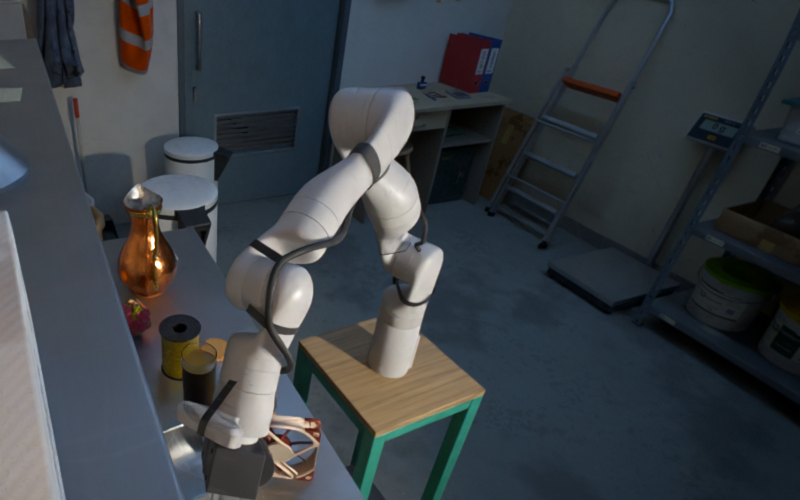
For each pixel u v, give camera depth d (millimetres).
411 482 1866
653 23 2769
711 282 2379
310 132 3584
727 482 1884
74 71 2729
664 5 2707
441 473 1322
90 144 3066
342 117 745
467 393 1165
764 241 2151
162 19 2844
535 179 3592
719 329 2407
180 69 3010
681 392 2251
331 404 2163
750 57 2412
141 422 269
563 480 1883
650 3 2766
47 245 412
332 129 764
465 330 2572
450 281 2922
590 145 3195
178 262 1384
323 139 3639
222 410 615
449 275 2972
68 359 307
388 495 1822
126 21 2692
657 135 2840
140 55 2784
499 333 2557
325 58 3339
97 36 2779
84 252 404
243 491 604
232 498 605
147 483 240
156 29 2860
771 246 2132
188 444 882
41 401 180
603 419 2120
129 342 320
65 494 235
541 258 3142
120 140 3114
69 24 2569
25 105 715
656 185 2886
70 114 2940
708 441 2036
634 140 2955
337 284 2879
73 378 294
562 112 3329
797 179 2326
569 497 1827
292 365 615
